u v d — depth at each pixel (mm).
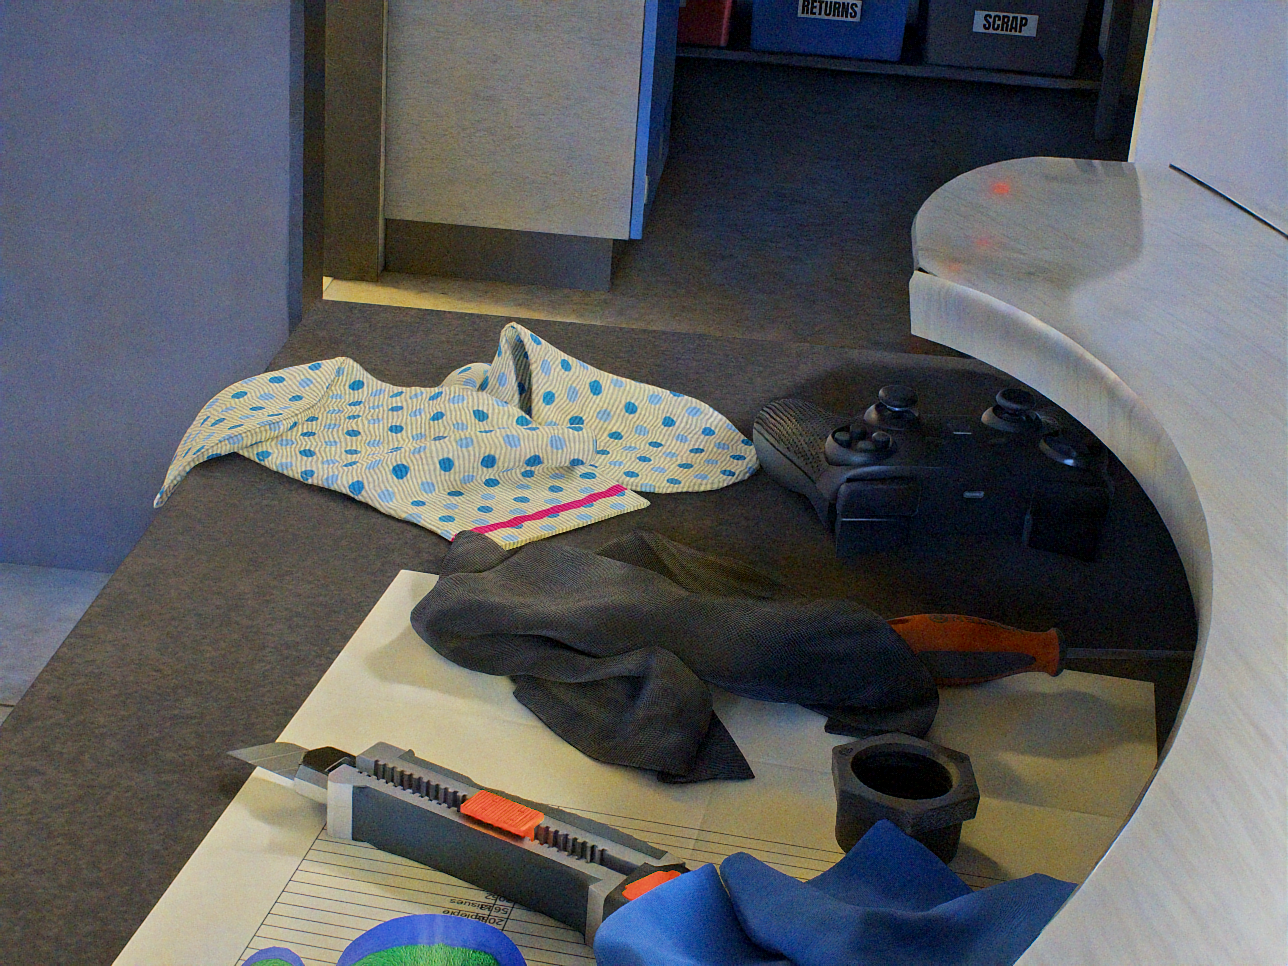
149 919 627
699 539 904
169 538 869
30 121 2419
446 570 829
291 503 909
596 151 3703
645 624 761
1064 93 5626
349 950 558
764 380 1090
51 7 2366
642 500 928
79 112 2409
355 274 3764
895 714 765
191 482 923
